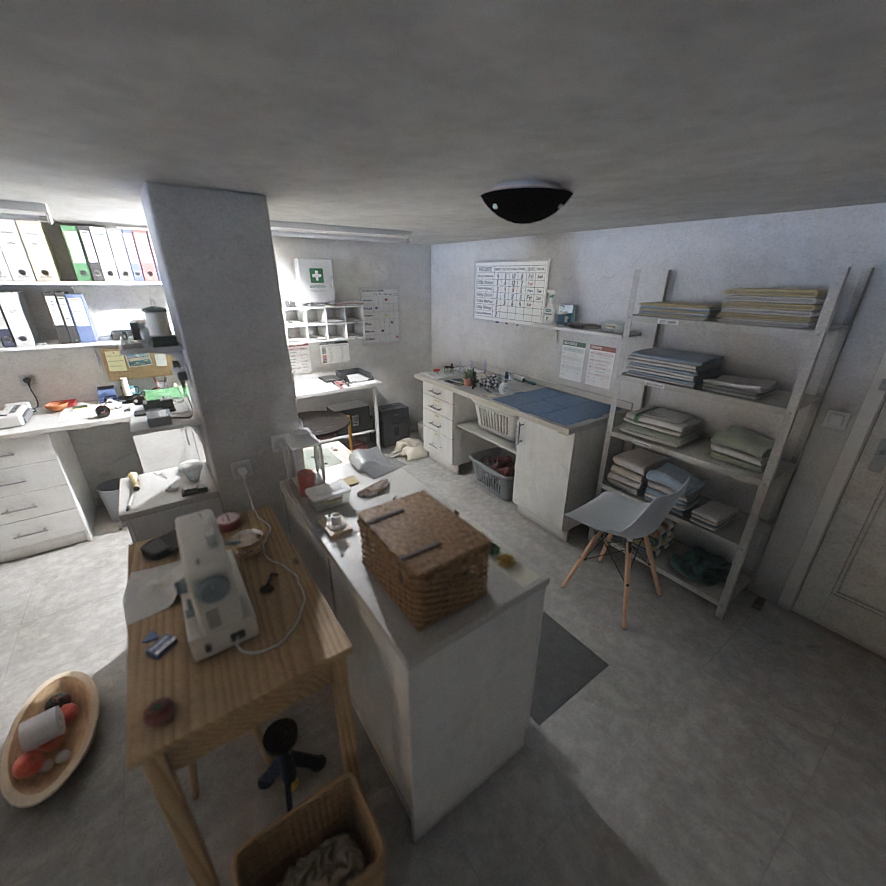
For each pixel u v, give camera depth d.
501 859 1.337
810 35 0.524
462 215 2.117
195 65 0.608
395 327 4.336
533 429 2.829
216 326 1.639
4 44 0.563
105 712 1.772
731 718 1.765
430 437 3.996
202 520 1.287
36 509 2.641
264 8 0.475
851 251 1.826
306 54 0.572
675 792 1.513
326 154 1.050
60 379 2.939
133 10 0.483
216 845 1.366
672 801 1.487
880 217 1.738
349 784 1.314
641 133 0.879
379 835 1.154
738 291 1.886
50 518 2.698
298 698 1.183
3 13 0.495
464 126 0.842
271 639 1.222
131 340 1.703
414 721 1.145
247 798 1.485
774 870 1.322
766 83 0.652
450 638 1.119
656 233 2.462
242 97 0.715
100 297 2.923
